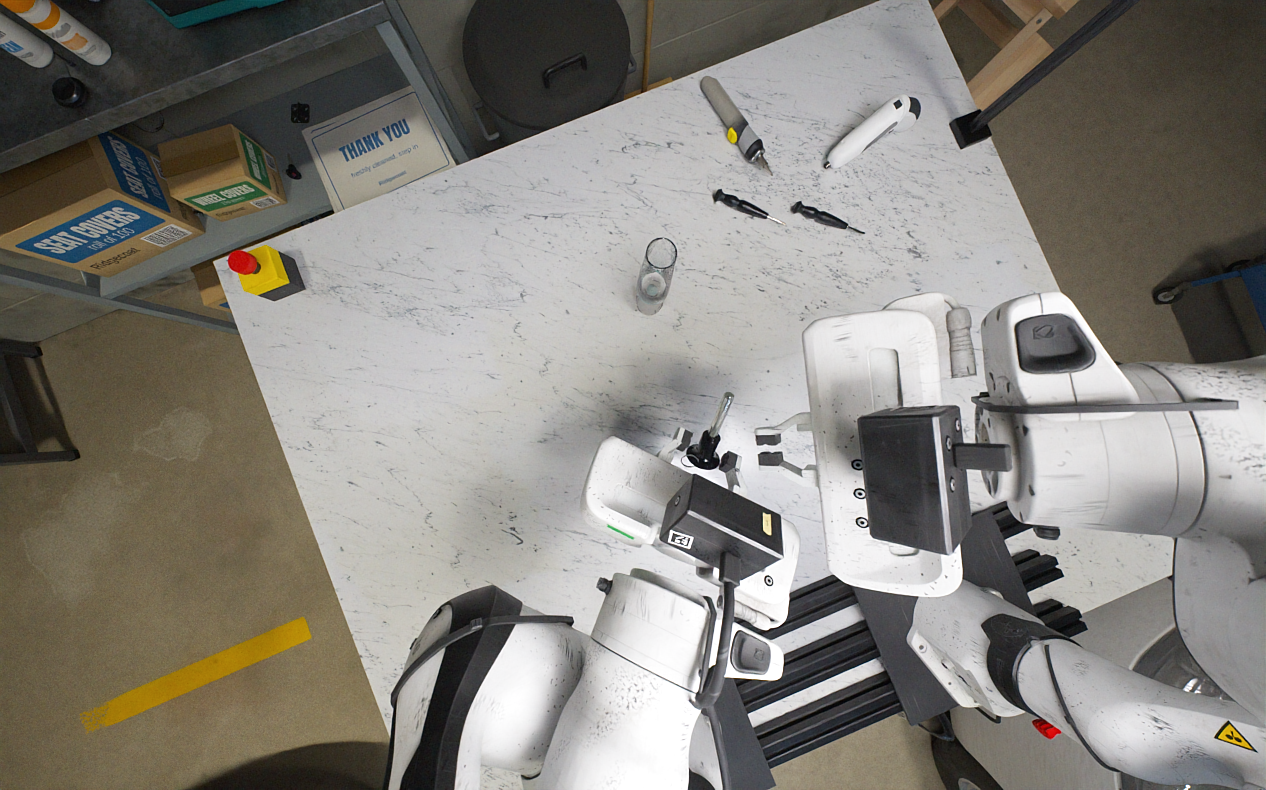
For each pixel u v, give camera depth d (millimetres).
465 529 633
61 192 835
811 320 652
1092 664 404
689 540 213
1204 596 153
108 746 1478
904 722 1505
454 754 176
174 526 1513
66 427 1525
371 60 1059
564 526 635
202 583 1505
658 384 646
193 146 923
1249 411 132
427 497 635
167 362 1539
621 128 663
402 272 650
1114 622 952
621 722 189
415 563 630
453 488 636
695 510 197
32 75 661
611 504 262
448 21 1063
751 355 649
